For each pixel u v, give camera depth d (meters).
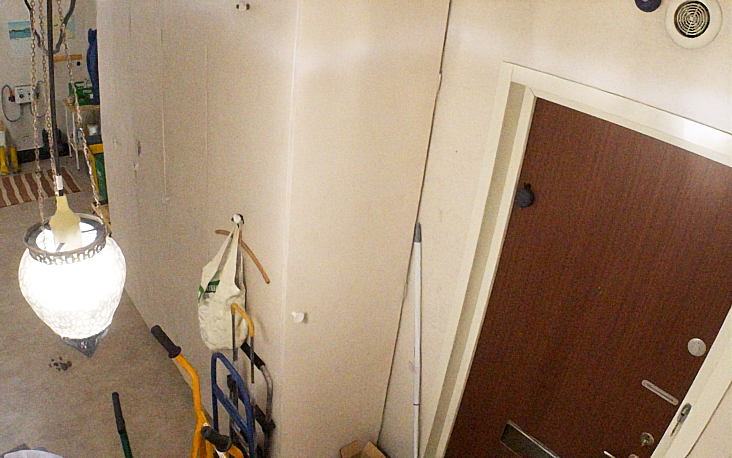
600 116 1.489
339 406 2.238
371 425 2.481
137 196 2.993
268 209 1.735
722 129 1.150
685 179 1.344
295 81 1.465
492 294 1.992
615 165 1.506
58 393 2.821
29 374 2.907
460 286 1.951
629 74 1.312
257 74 1.621
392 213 1.944
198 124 2.061
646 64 1.268
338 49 1.501
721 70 1.121
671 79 1.225
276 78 1.539
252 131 1.717
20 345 3.114
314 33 1.428
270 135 1.630
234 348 1.923
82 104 5.566
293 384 1.978
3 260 3.938
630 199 1.489
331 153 1.644
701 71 1.160
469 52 1.714
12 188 5.115
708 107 1.166
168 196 2.514
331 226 1.772
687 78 1.192
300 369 1.968
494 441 2.127
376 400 2.411
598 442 1.720
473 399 2.180
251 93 1.674
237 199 1.906
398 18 1.593
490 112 1.703
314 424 2.176
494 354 2.040
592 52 1.381
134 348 3.283
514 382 1.985
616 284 1.577
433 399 2.200
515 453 2.036
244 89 1.705
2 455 1.556
